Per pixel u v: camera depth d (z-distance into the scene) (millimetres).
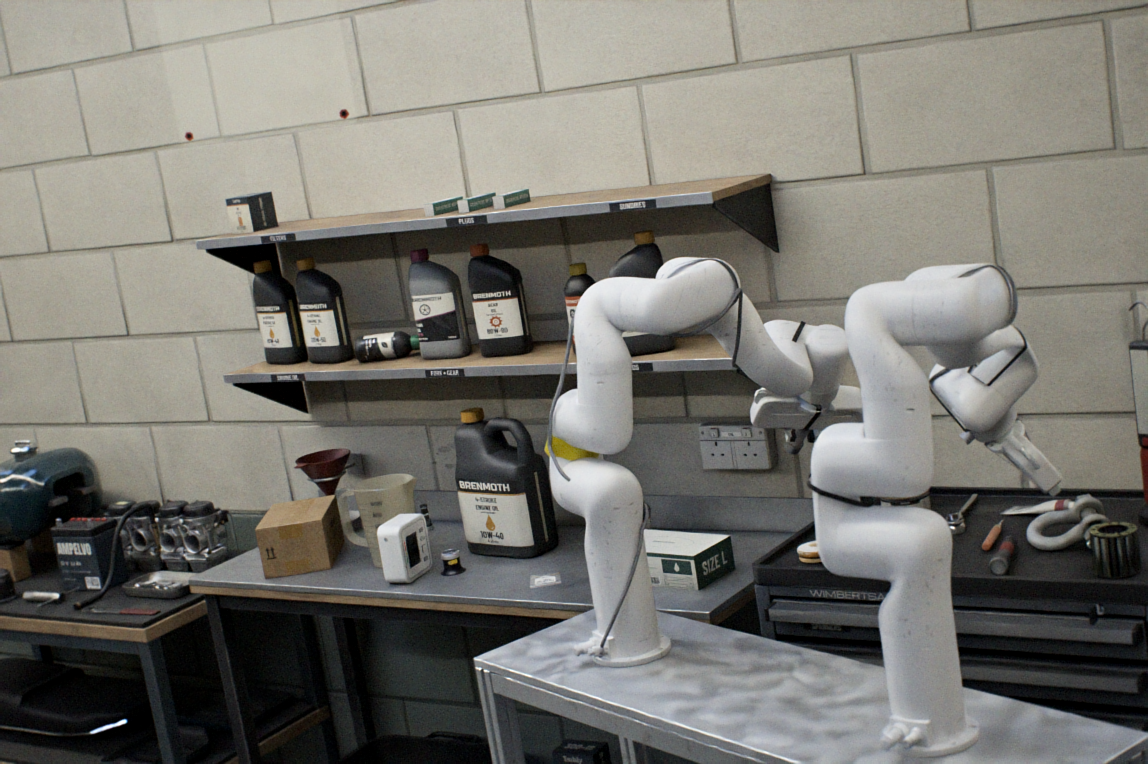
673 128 3284
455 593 3299
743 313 2796
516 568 3398
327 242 3839
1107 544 2552
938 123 2994
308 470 3828
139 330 4251
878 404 2163
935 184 3025
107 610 3852
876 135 3063
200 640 4413
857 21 3030
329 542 3620
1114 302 2902
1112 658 2668
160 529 4149
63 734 4179
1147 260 2854
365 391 3887
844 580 2753
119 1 4012
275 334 3785
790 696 2471
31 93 4255
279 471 4103
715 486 3433
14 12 4216
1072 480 3020
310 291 3686
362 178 3738
